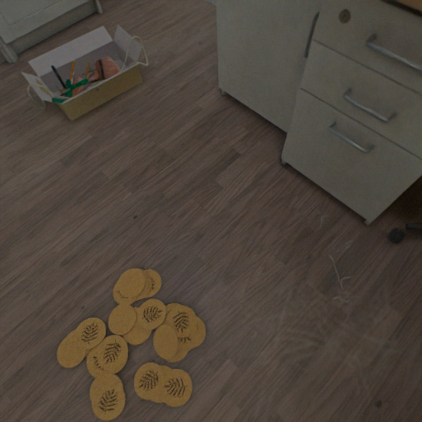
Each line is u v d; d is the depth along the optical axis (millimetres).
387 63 659
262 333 960
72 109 1381
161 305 999
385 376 892
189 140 1333
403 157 786
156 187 1229
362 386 883
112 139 1357
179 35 1680
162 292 1034
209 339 959
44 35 1709
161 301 1020
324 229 1112
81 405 894
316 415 856
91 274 1075
